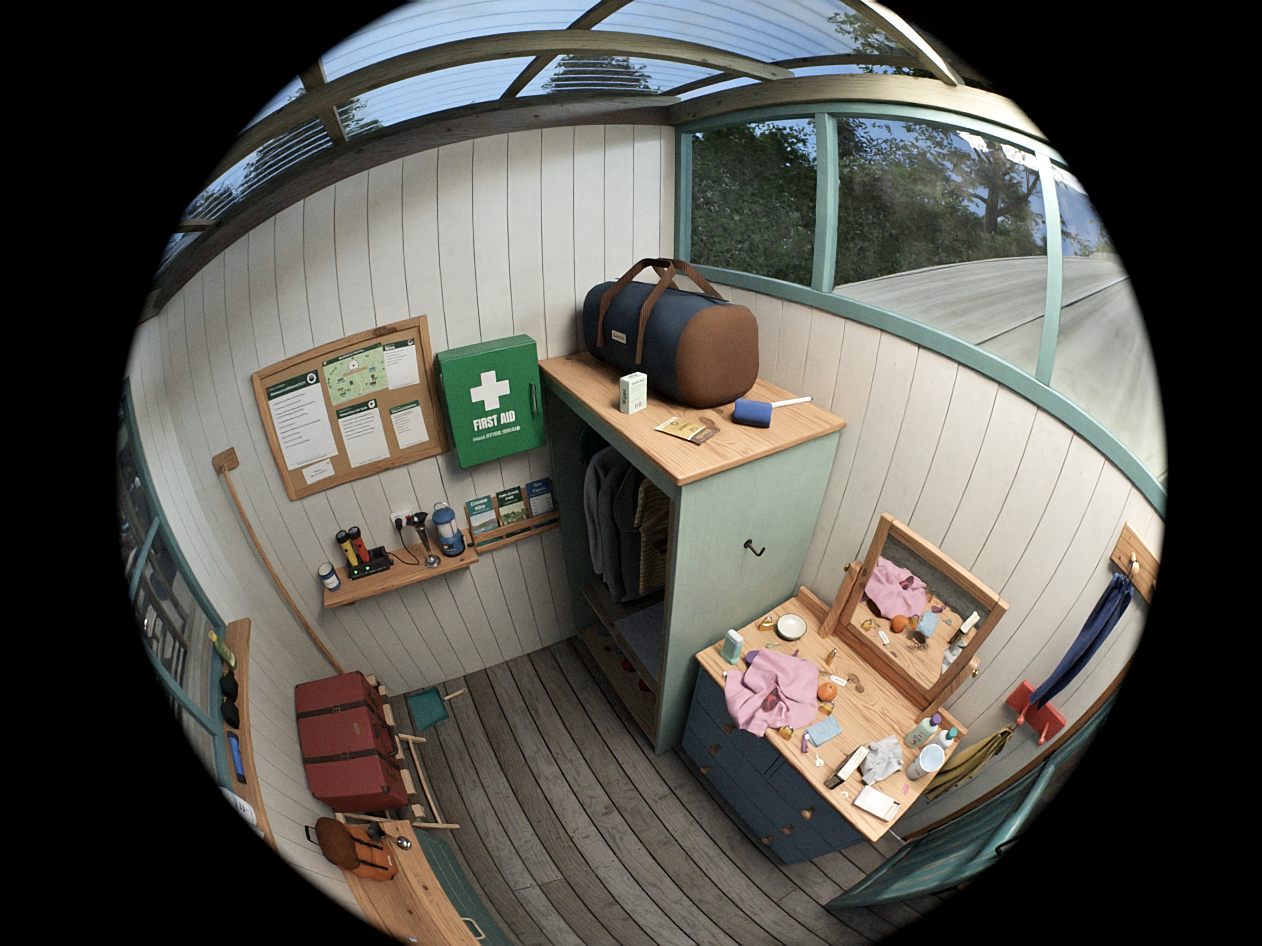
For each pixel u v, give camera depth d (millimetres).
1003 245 4660
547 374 1300
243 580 1043
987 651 719
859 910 676
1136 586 259
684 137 1165
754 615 1293
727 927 782
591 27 460
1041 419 535
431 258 1039
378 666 1593
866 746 844
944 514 821
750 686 1035
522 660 2029
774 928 727
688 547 924
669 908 910
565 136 1023
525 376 1267
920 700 900
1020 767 509
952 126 419
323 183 704
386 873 555
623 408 1015
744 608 1226
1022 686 582
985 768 649
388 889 538
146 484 440
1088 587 430
